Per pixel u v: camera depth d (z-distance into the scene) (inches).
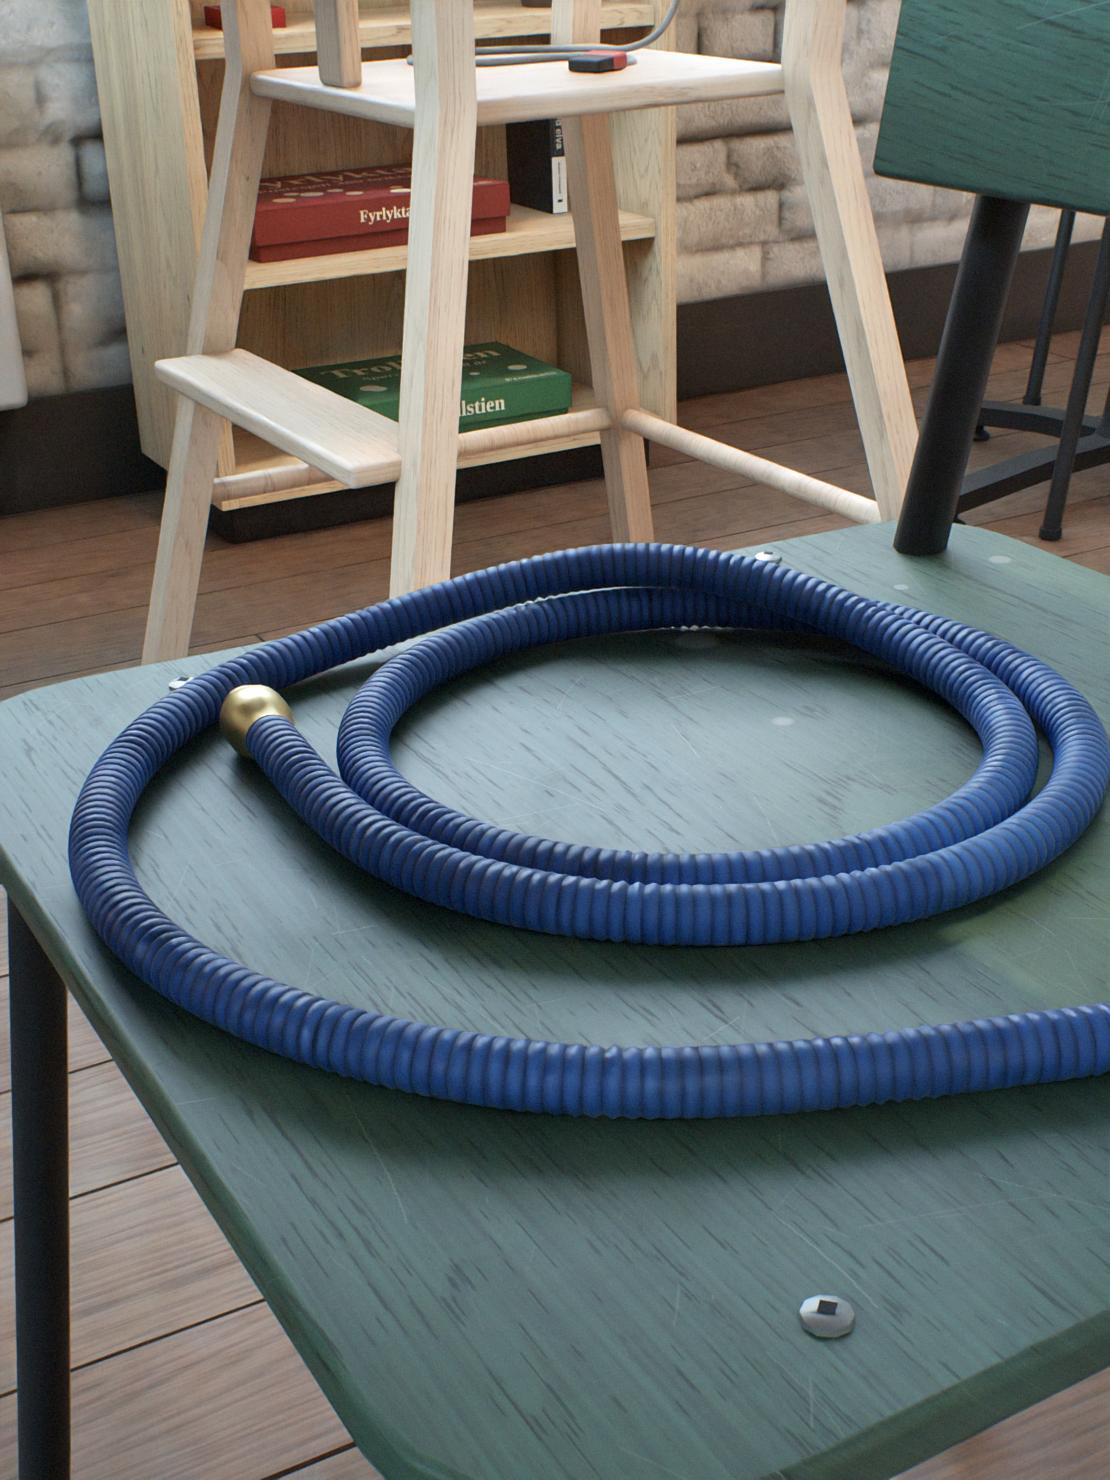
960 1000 17.36
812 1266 14.19
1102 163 24.45
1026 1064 15.82
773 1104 15.60
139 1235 43.57
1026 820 19.24
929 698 23.46
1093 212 24.67
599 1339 13.57
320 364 95.95
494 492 92.49
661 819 20.76
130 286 89.53
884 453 61.07
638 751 22.34
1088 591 26.59
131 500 93.66
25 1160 25.84
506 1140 15.68
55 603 80.95
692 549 25.15
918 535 28.06
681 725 22.96
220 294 64.54
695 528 87.39
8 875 20.25
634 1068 15.59
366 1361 13.44
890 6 106.02
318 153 92.27
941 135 26.58
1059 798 19.65
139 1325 40.91
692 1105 15.56
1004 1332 13.52
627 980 17.83
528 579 25.27
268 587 81.99
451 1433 12.81
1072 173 24.86
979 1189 14.94
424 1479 12.59
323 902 19.33
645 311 93.33
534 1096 15.68
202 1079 16.59
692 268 105.94
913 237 112.24
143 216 85.56
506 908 18.45
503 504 91.43
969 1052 15.75
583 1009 17.41
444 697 23.93
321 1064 16.37
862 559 28.06
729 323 107.32
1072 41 24.70
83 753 22.74
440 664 23.89
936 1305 13.78
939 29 26.44
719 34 101.64
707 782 21.54
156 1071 16.73
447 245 51.99
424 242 52.09
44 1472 28.02
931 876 18.38
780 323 108.92
